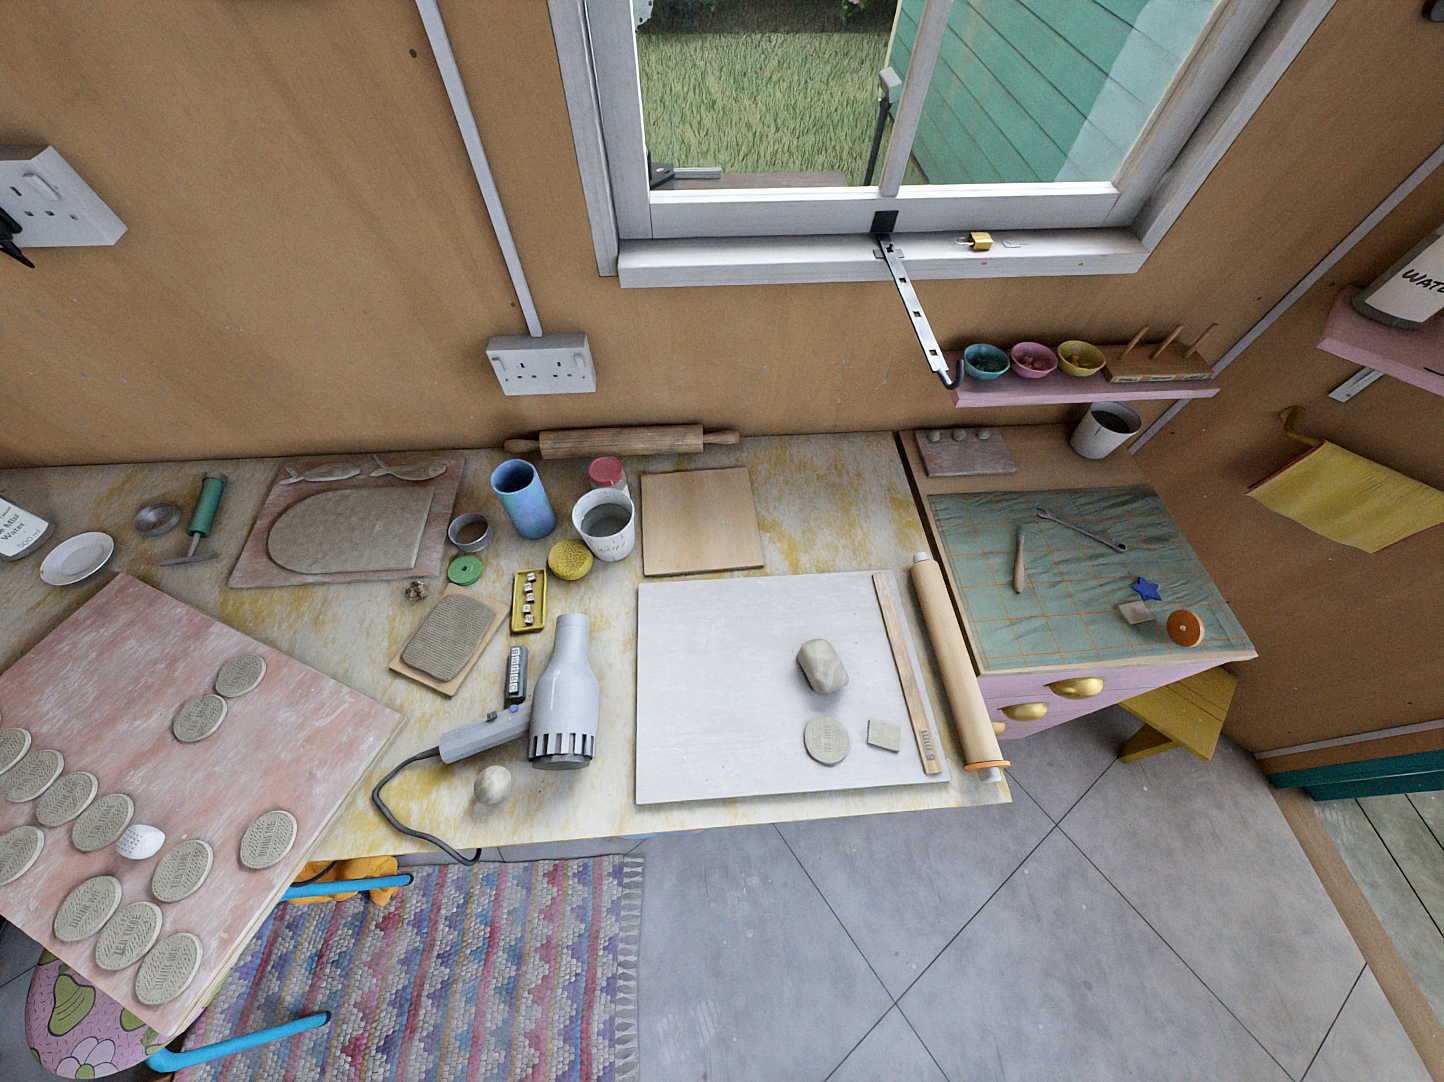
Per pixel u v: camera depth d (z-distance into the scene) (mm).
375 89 529
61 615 796
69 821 636
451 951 1176
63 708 706
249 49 497
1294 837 1321
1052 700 987
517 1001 1133
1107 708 1485
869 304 779
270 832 627
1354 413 851
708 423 972
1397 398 807
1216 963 1186
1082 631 802
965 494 938
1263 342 868
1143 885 1263
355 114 545
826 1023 1124
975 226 720
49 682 724
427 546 858
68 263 652
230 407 863
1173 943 1204
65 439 898
